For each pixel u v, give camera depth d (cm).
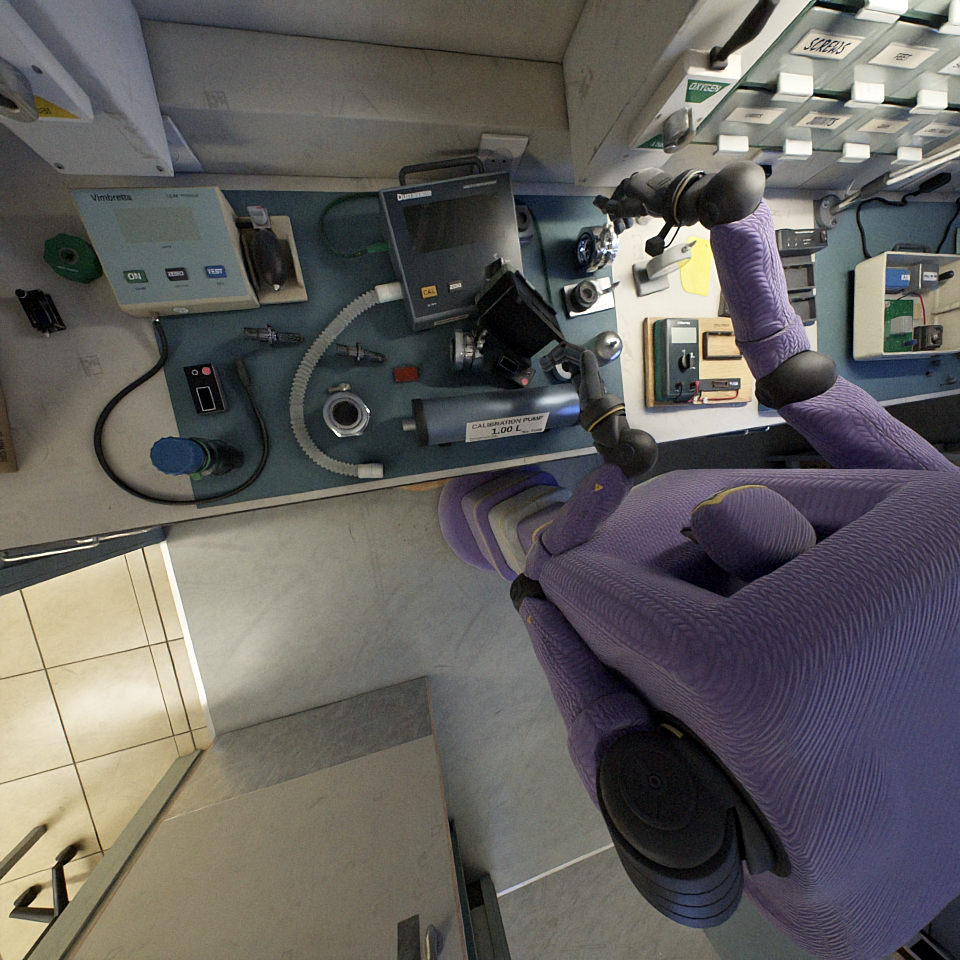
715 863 23.9
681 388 71.2
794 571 29.5
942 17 41.5
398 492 154.5
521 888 186.4
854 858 24.1
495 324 58.2
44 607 128.3
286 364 59.9
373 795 108.7
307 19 45.9
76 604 130.4
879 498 35.8
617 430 45.2
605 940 202.7
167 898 89.1
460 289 59.4
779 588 28.6
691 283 77.0
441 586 162.6
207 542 138.8
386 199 52.2
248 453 59.6
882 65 46.1
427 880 84.8
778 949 113.9
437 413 57.3
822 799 23.9
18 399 52.1
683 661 27.8
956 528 28.5
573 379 54.1
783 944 111.5
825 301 86.2
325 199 59.2
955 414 156.1
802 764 24.1
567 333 71.2
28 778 131.4
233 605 142.8
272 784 117.8
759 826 25.4
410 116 51.2
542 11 48.8
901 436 42.8
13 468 52.1
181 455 45.1
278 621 147.3
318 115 48.7
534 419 61.6
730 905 25.6
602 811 28.7
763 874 29.1
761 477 48.8
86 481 54.9
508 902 185.2
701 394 77.6
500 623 171.0
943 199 93.0
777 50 46.6
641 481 183.1
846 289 87.5
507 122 54.4
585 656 42.0
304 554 147.5
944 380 98.6
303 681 151.7
